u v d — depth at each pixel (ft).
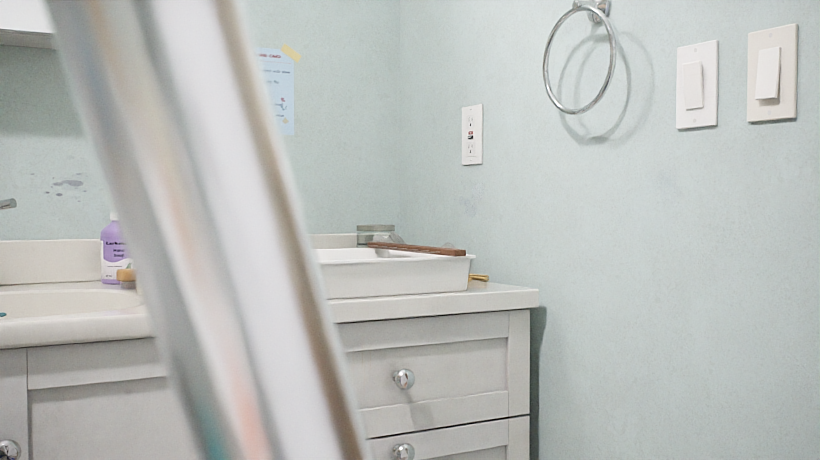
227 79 0.493
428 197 5.964
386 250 5.430
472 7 5.438
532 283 4.946
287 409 0.528
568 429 4.688
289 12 5.858
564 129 4.671
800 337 3.421
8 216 5.038
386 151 6.263
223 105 0.491
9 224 5.042
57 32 0.489
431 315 4.419
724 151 3.731
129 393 3.754
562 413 4.730
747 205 3.631
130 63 0.472
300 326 0.530
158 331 0.531
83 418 3.663
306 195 5.964
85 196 5.245
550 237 4.794
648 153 4.127
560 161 4.705
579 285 4.586
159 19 0.469
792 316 3.451
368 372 4.333
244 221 0.503
